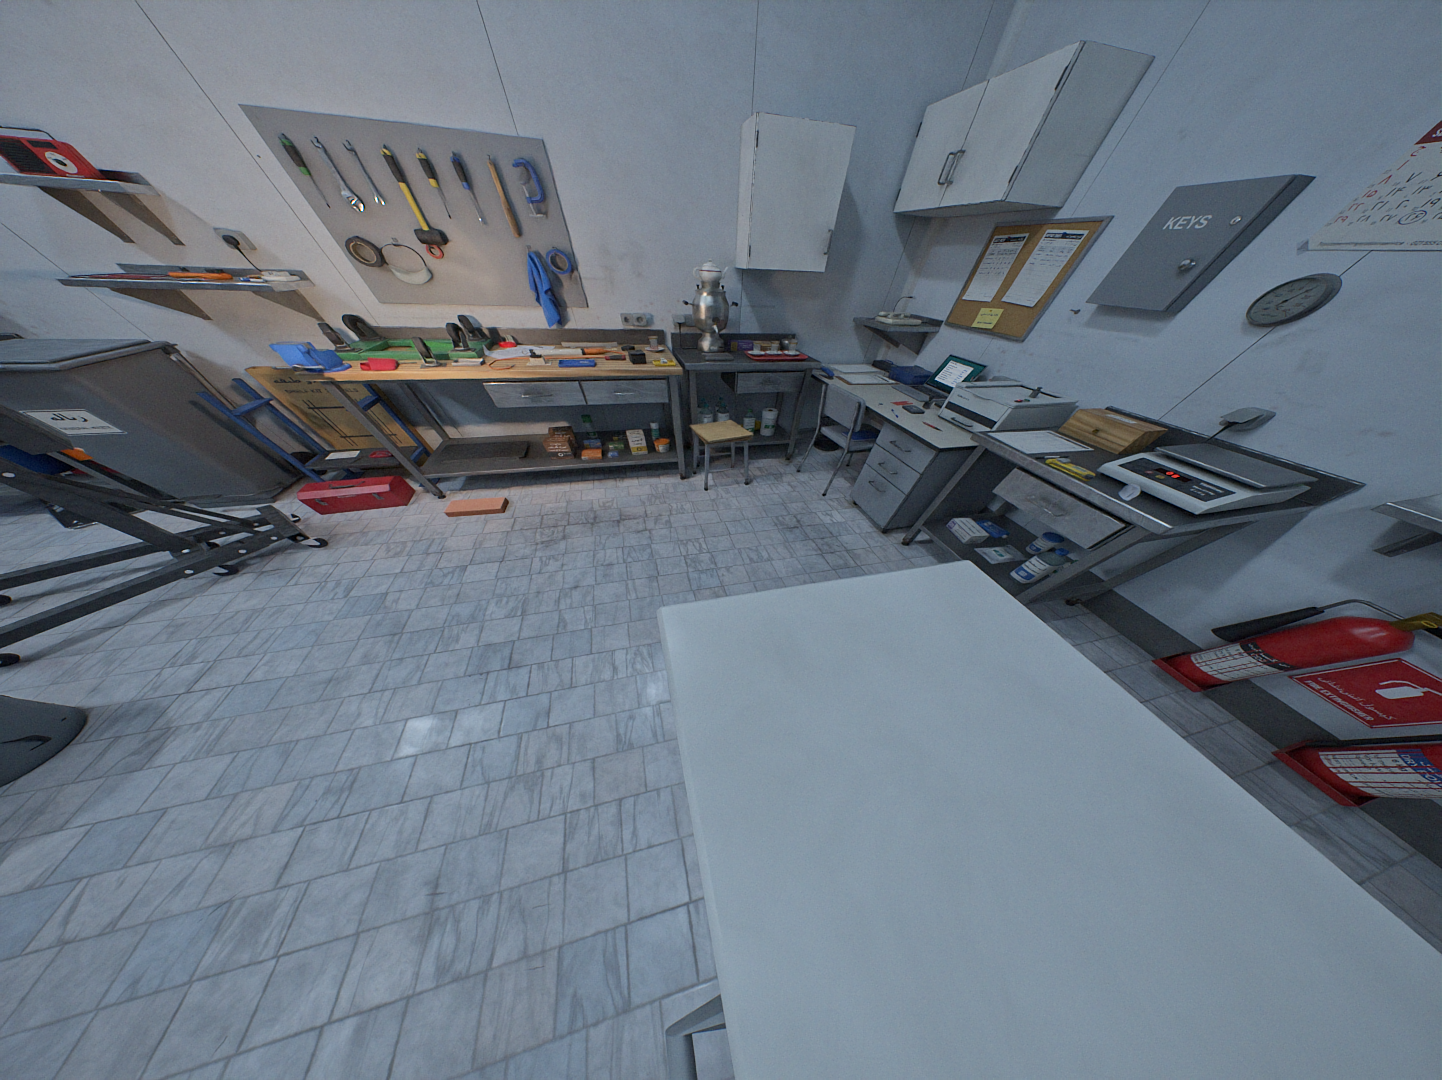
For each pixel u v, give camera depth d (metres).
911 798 0.394
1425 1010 0.293
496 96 1.317
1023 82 1.219
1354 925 0.331
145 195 1.331
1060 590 1.482
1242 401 1.114
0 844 0.880
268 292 1.498
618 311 1.986
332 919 0.807
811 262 1.803
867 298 2.222
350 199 1.417
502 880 0.869
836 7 1.315
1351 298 0.916
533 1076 0.666
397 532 1.875
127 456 1.638
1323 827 1.029
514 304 1.846
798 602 0.612
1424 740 0.903
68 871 0.848
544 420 2.436
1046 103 1.173
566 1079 0.665
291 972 0.747
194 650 1.304
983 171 1.399
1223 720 1.268
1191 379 1.204
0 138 1.134
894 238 1.980
